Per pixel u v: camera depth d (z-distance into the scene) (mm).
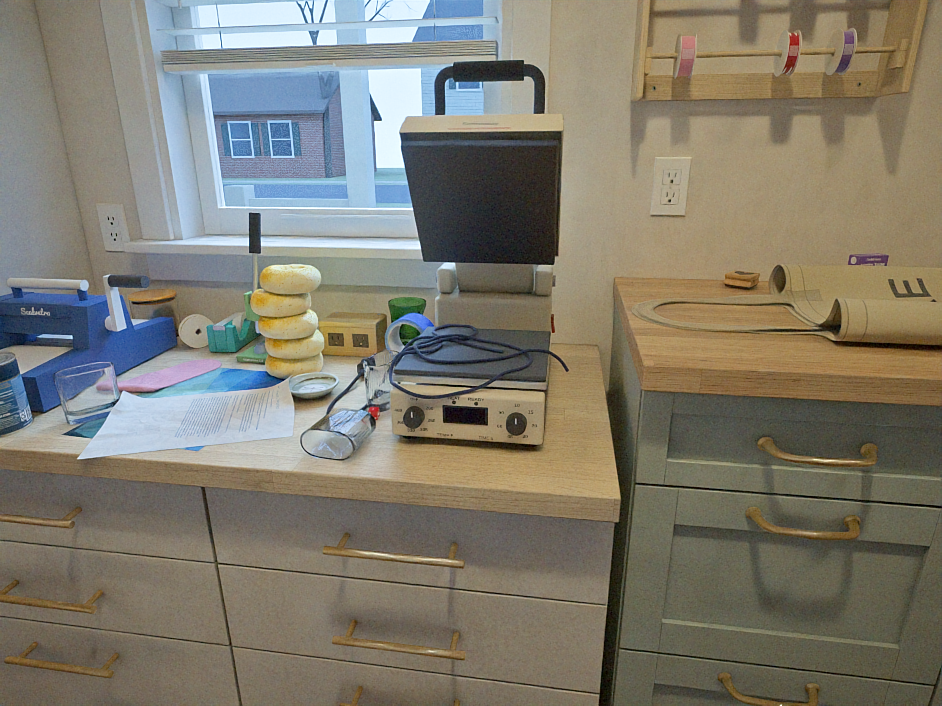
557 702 907
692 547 875
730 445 815
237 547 907
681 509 850
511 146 841
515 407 834
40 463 875
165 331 1283
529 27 1128
